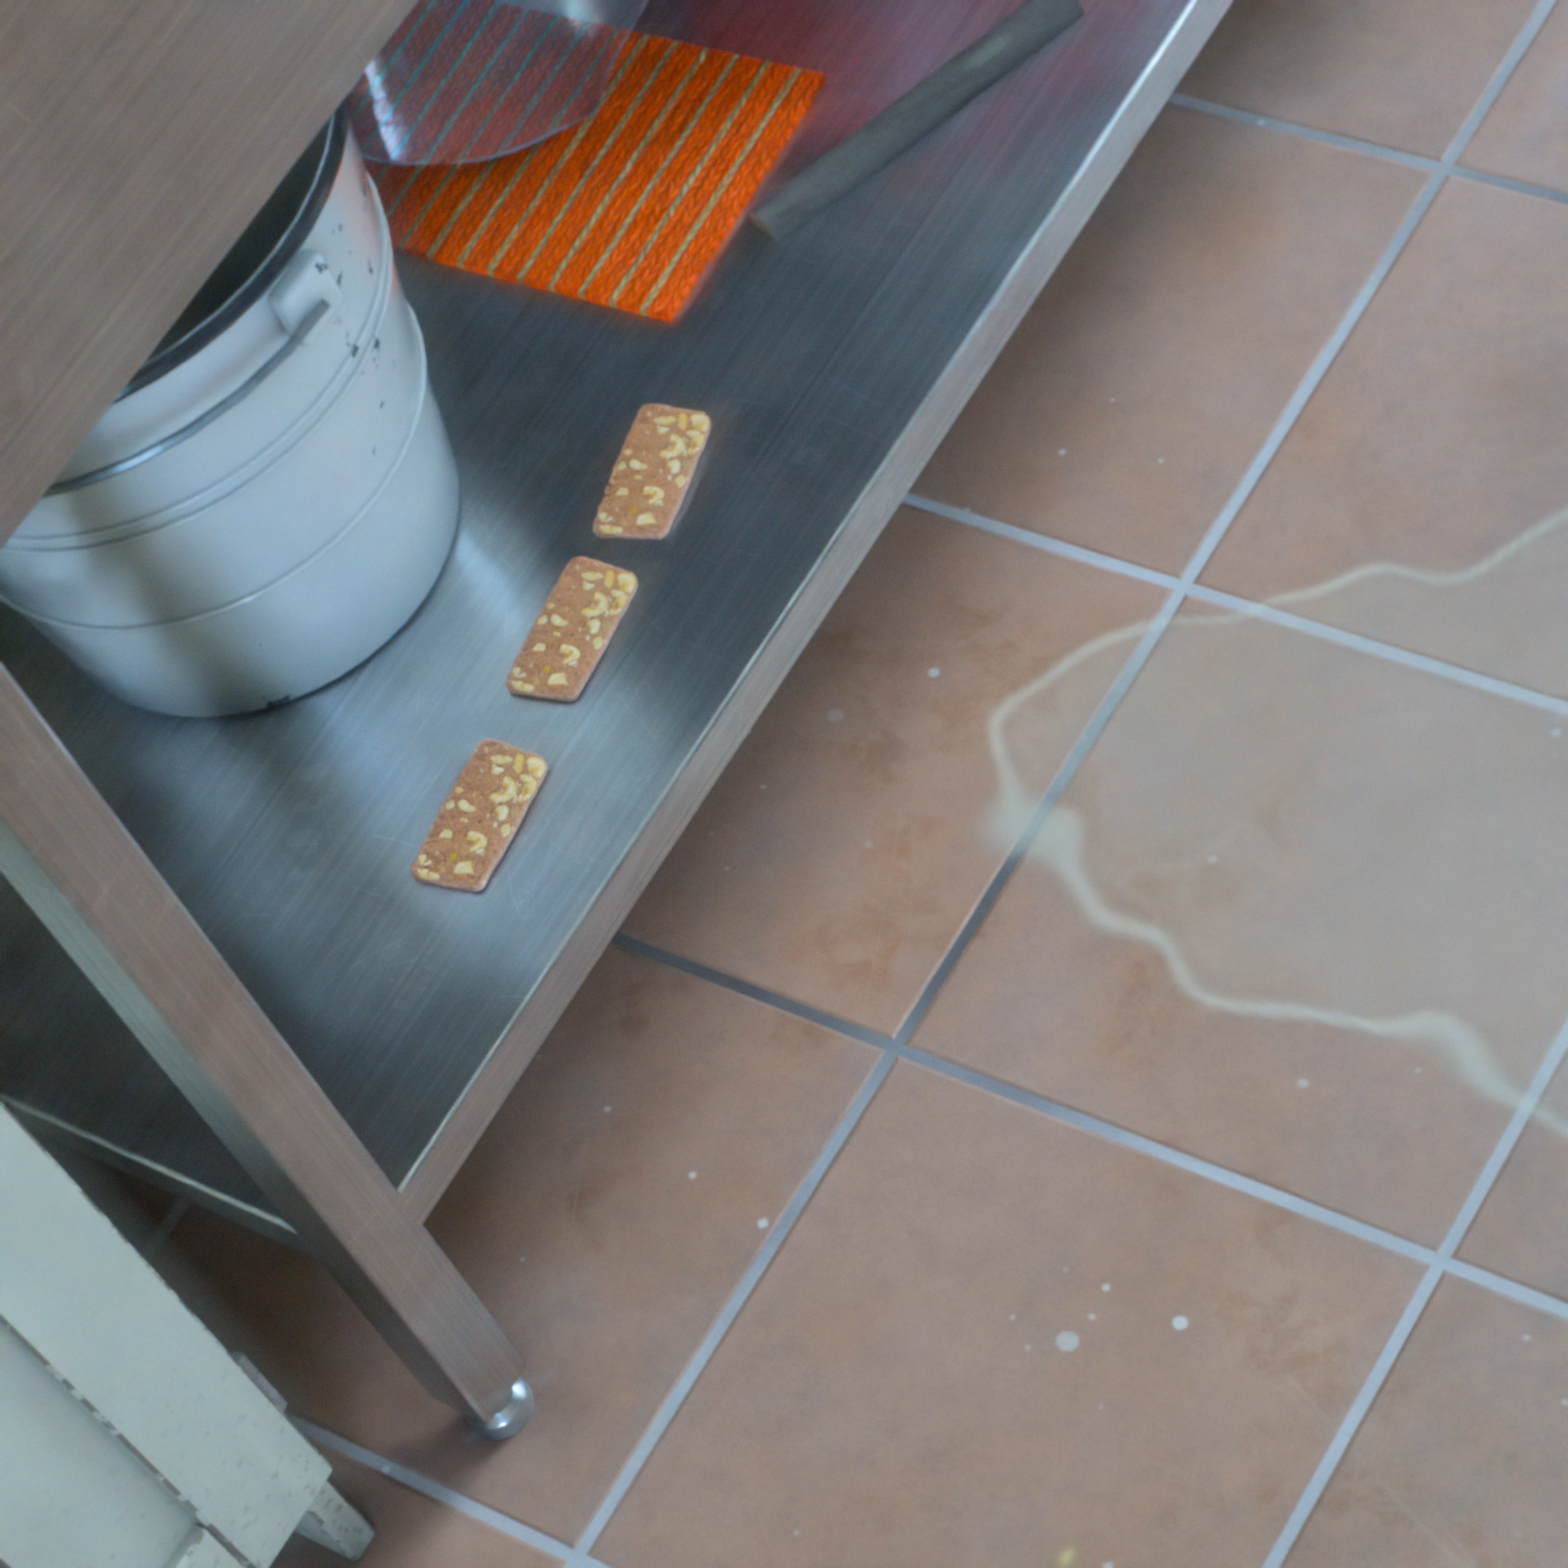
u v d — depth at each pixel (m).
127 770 1.721
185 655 1.666
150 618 1.634
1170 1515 1.644
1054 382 1.968
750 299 1.771
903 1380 1.706
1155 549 1.900
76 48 1.153
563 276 1.801
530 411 1.769
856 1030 1.803
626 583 1.699
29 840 1.291
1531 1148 1.688
